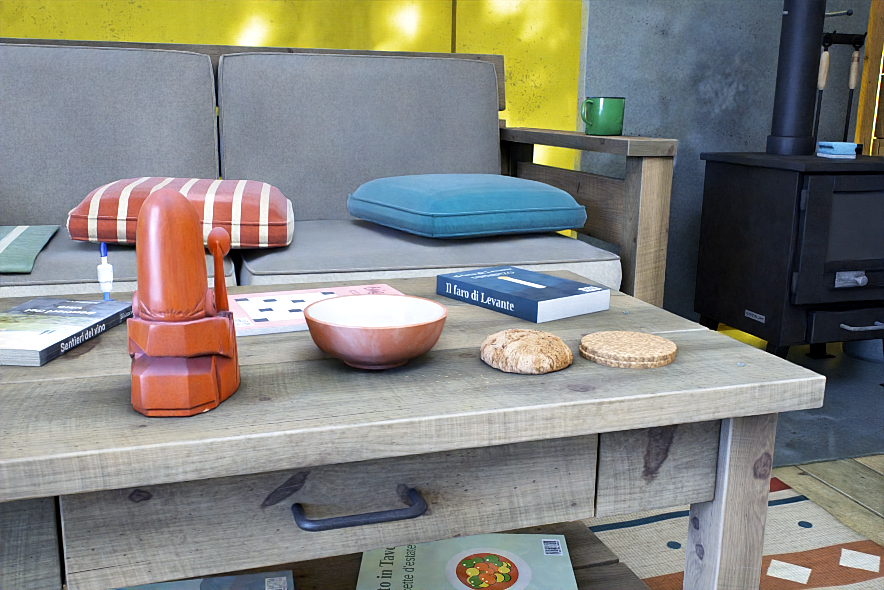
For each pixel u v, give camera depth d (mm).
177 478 641
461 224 1674
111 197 1570
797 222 1962
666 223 1753
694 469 841
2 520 645
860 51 2580
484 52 2442
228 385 727
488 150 2262
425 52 2303
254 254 1680
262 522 708
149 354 678
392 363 816
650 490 830
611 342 879
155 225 659
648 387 778
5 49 1931
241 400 727
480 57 2348
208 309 696
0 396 727
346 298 892
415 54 2294
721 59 2449
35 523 653
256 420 682
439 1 2372
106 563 674
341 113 2131
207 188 1675
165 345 677
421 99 2188
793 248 1974
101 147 1972
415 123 2188
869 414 2004
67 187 1955
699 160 2497
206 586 1035
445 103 2208
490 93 2268
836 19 2532
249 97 2073
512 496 778
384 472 733
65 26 2119
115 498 665
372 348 779
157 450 632
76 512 658
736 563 867
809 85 2168
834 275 1998
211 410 702
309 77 2109
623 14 2332
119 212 1555
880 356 2401
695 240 2551
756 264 2090
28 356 807
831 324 2026
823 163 1914
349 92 2136
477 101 2242
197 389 686
